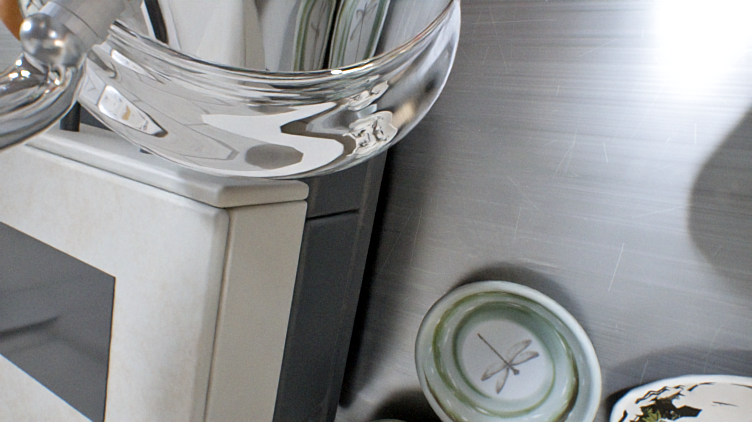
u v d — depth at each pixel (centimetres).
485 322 23.5
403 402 27.1
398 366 27.1
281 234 17.2
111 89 8.3
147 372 16.1
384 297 27.1
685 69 19.3
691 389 18.6
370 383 28.1
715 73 18.8
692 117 19.3
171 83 7.7
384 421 25.3
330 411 27.0
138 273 15.8
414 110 10.4
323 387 25.0
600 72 20.7
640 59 20.0
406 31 7.3
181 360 15.2
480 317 23.5
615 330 21.5
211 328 14.8
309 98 8.1
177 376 15.4
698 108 19.2
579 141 21.4
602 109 20.8
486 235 23.9
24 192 18.8
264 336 18.0
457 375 24.3
